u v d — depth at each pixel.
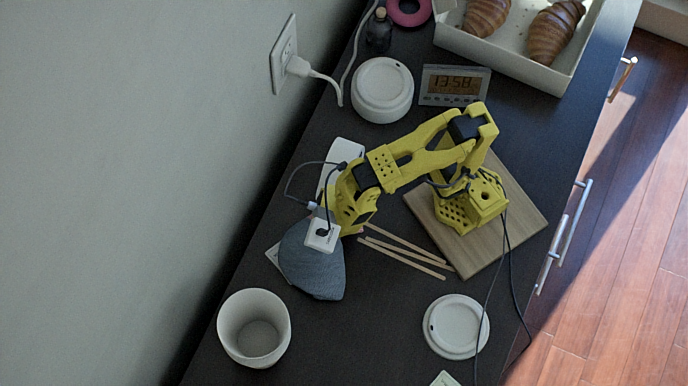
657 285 2.254
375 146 1.520
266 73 1.308
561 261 1.554
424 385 1.392
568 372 2.182
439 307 1.416
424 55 1.576
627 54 2.463
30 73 0.692
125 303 1.115
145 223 1.071
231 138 1.270
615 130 2.390
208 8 0.992
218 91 1.136
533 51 1.538
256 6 1.146
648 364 2.190
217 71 1.102
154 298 1.220
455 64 1.571
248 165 1.414
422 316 1.427
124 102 0.879
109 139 0.879
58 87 0.742
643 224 2.306
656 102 2.418
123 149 0.922
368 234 1.470
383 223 1.476
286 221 1.476
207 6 0.987
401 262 1.455
